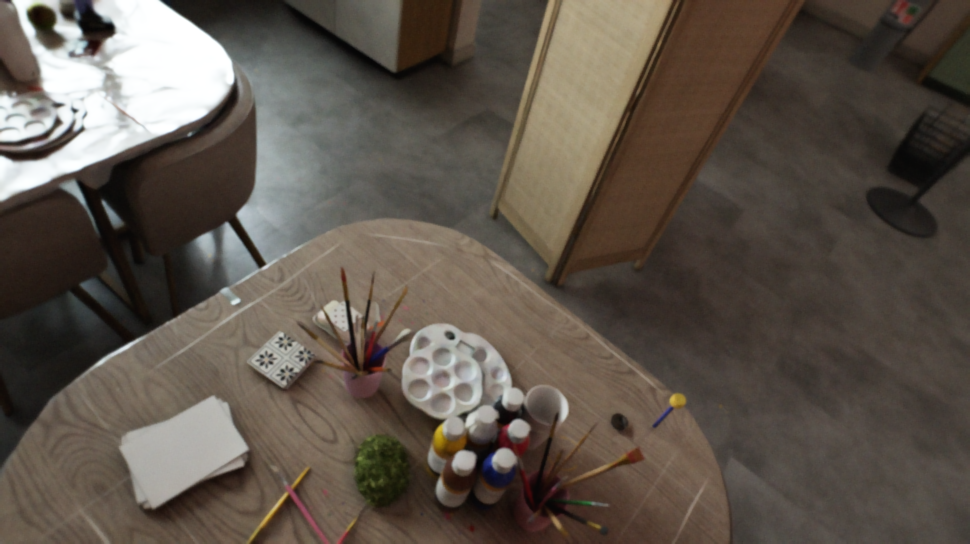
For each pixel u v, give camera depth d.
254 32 3.121
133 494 0.879
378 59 3.014
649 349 2.237
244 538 0.870
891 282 2.800
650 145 1.879
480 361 1.141
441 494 0.911
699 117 1.861
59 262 1.377
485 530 0.947
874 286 2.755
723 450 2.010
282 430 0.988
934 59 4.393
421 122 2.887
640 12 1.571
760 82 3.932
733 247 2.735
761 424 2.112
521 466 0.890
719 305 2.467
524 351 1.192
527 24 3.804
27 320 1.822
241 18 3.186
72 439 0.913
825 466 2.048
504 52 3.503
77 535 0.831
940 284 2.866
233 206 1.685
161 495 0.872
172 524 0.863
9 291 1.324
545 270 2.399
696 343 2.303
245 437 0.968
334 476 0.956
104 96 1.442
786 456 2.044
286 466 0.951
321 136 2.671
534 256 2.439
